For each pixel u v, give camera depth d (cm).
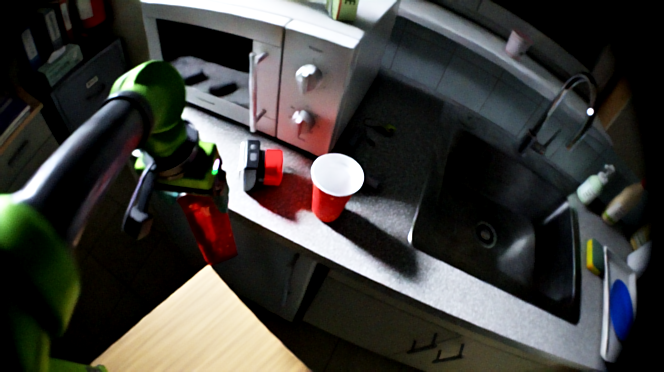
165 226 100.4
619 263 58.2
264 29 42.5
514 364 67.6
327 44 40.6
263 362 50.3
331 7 41.9
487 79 71.6
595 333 47.4
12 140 75.8
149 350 47.4
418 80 83.5
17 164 84.3
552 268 66.2
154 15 47.4
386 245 54.3
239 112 60.5
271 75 49.5
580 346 45.6
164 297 126.8
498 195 84.5
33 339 5.9
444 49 71.8
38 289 6.5
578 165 71.8
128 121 16.5
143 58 127.5
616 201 62.0
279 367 50.2
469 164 82.4
